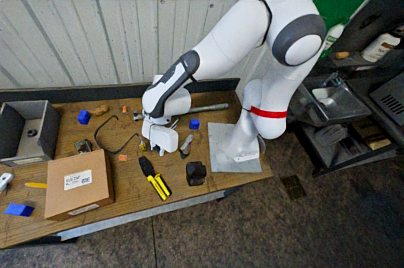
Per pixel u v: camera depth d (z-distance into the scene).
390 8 1.041
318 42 0.345
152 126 0.731
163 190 0.795
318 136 1.910
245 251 1.488
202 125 1.018
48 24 0.681
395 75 1.622
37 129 0.829
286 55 0.368
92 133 0.871
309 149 2.185
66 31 0.711
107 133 0.886
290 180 1.921
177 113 0.600
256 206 1.700
